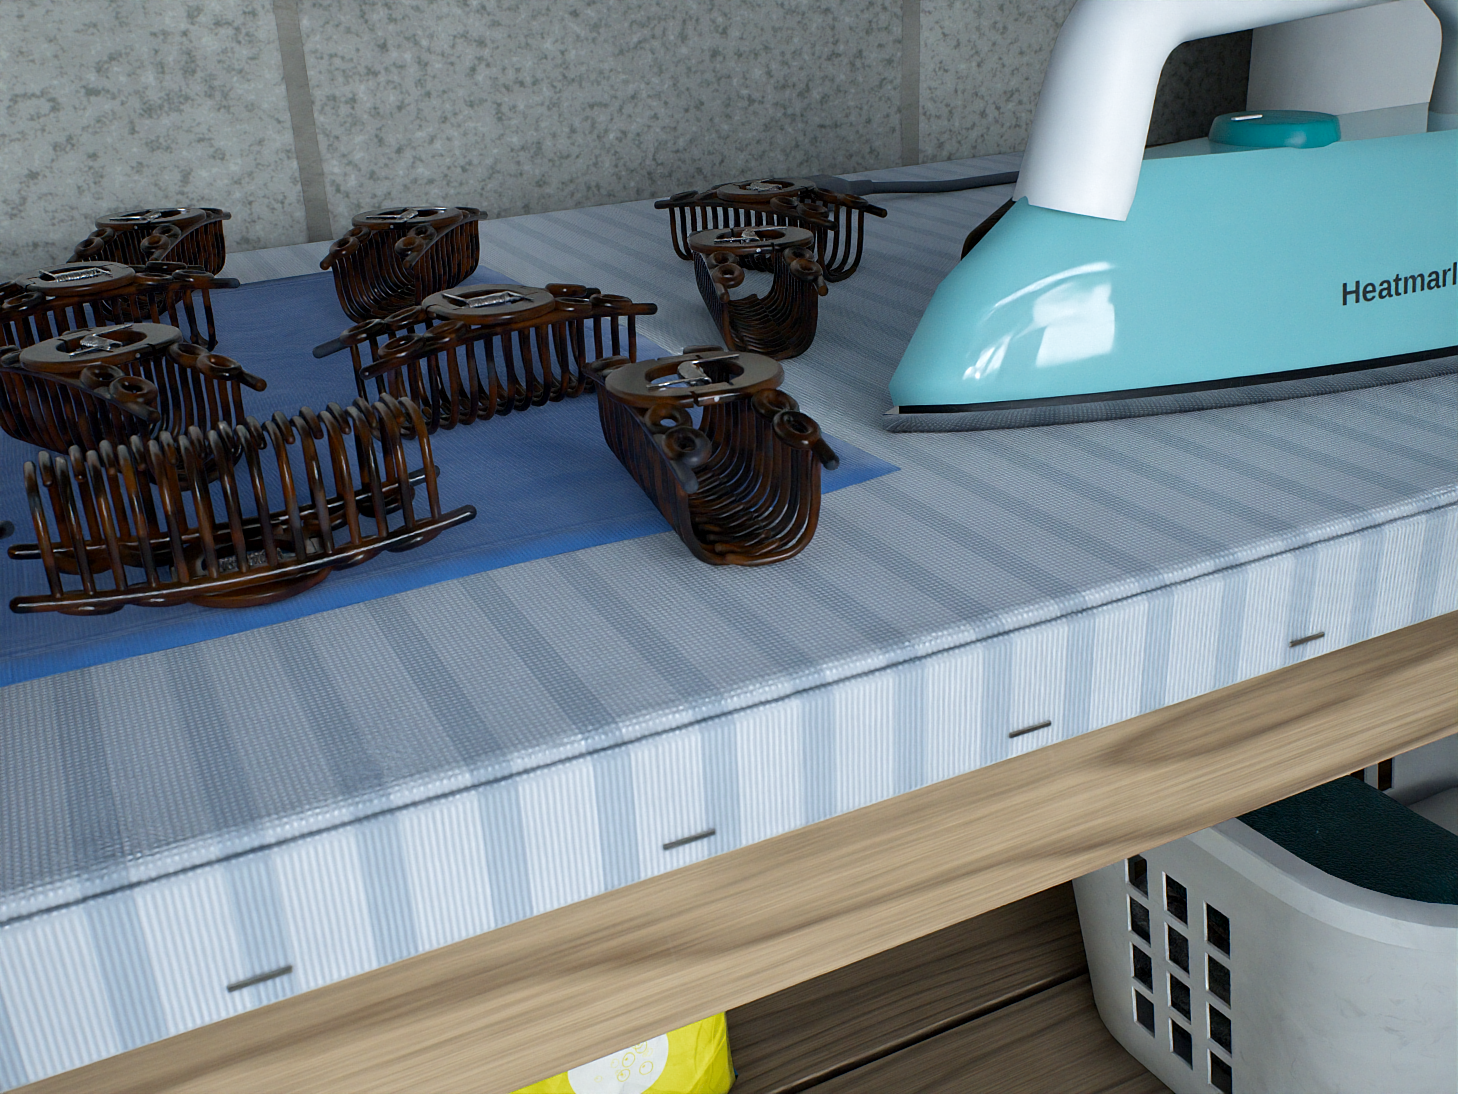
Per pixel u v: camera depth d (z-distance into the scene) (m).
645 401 0.370
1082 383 0.451
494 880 0.288
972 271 0.443
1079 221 0.444
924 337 0.445
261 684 0.317
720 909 0.375
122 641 0.339
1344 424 0.442
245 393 0.526
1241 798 0.458
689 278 0.669
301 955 0.274
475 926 0.290
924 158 0.985
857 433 0.455
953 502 0.398
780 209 0.639
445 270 0.636
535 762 0.287
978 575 0.353
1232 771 0.451
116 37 0.742
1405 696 0.479
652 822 0.301
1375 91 0.829
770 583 0.354
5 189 0.743
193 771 0.285
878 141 0.964
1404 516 0.383
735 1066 1.015
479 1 0.817
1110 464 0.420
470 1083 0.357
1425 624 0.470
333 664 0.325
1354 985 0.779
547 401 0.490
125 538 0.371
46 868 0.257
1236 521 0.377
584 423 0.476
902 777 0.329
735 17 0.889
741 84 0.906
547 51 0.844
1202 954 0.879
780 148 0.933
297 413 0.500
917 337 0.445
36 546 0.363
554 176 0.872
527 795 0.284
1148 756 0.431
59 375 0.432
